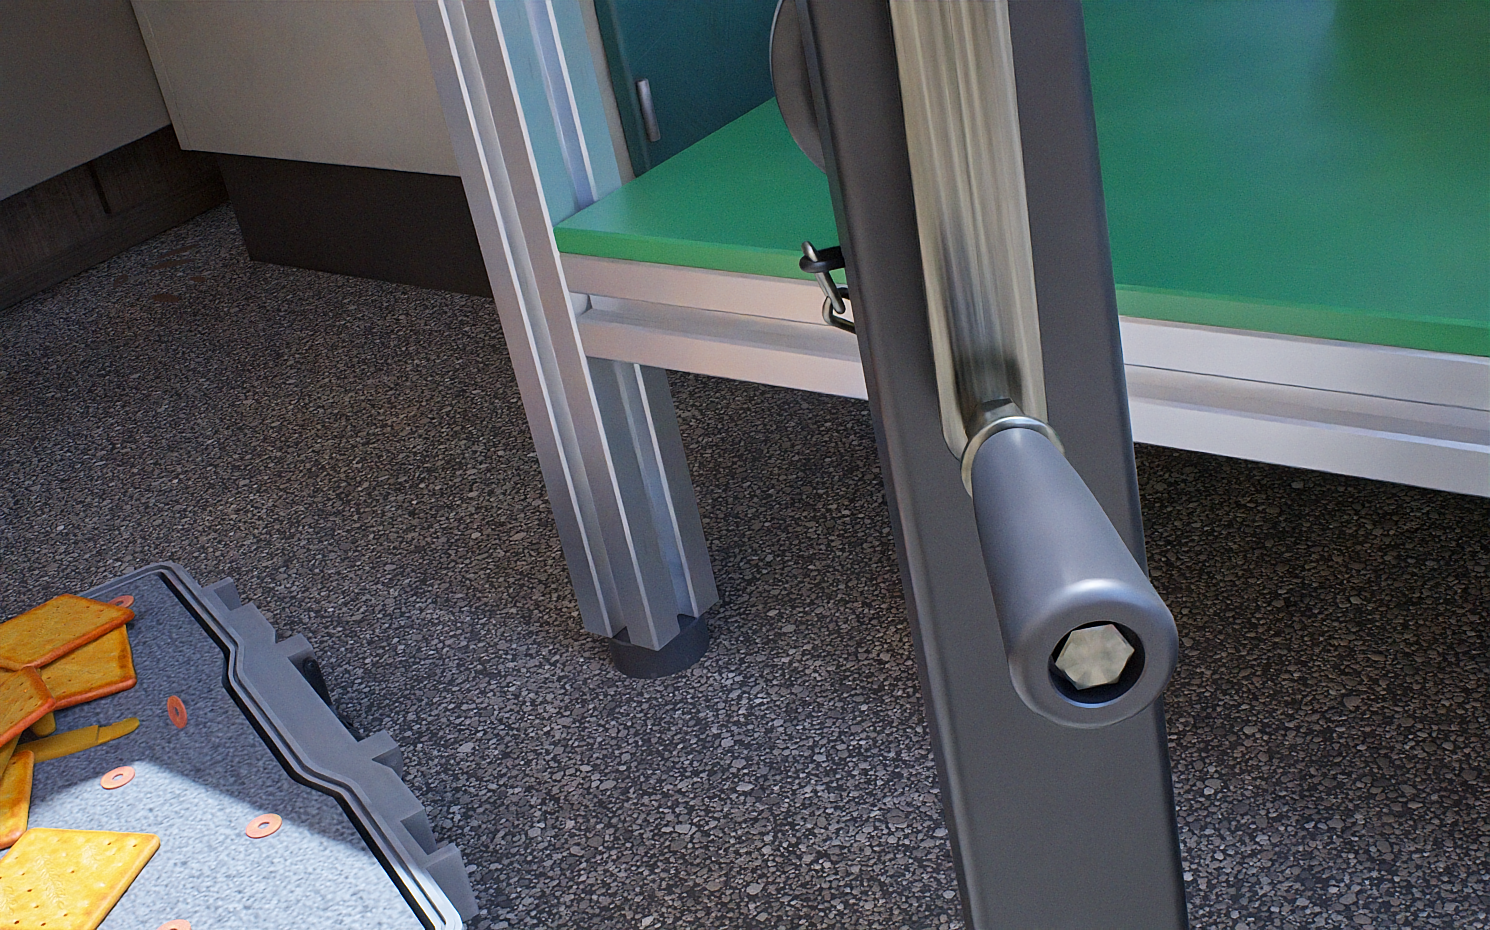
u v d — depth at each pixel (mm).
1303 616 887
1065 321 462
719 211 807
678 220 807
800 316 764
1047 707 365
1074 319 462
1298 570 920
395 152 1417
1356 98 774
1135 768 522
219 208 1787
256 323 1500
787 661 939
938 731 519
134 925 763
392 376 1352
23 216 1631
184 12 1505
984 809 525
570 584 1047
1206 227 692
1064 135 442
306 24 1413
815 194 802
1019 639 360
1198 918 730
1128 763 521
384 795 806
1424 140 722
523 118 811
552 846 848
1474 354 594
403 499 1179
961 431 453
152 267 1668
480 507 1149
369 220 1496
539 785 890
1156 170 749
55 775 872
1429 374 606
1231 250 670
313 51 1423
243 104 1513
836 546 1026
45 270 1673
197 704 901
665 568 942
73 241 1670
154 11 1531
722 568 1029
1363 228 664
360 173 1474
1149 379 688
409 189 1444
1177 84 832
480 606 1046
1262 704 836
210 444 1311
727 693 925
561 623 1013
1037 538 378
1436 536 922
